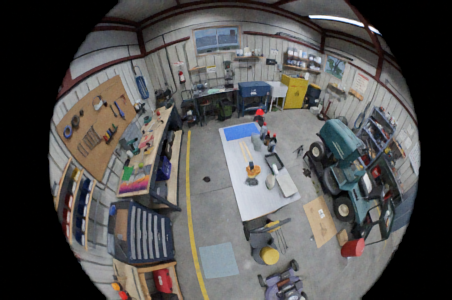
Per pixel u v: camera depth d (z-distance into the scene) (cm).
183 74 219.9
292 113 322.1
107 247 32.9
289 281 67.0
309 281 68.0
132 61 106.2
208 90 251.4
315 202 149.0
